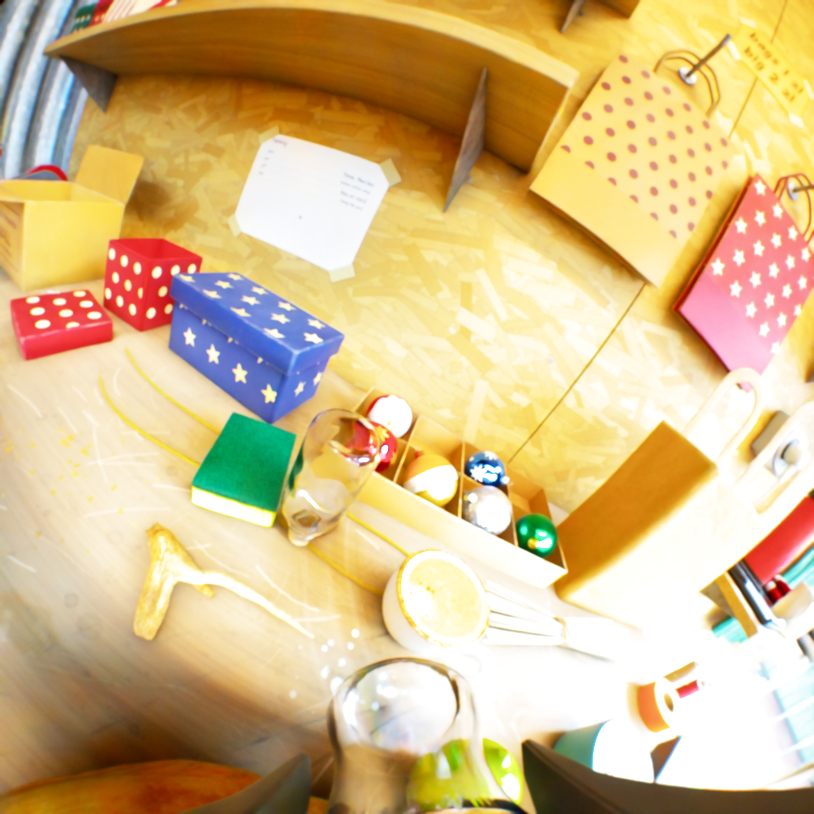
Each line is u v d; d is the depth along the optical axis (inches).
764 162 6.11
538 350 13.43
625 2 4.15
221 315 8.72
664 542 8.00
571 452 15.18
